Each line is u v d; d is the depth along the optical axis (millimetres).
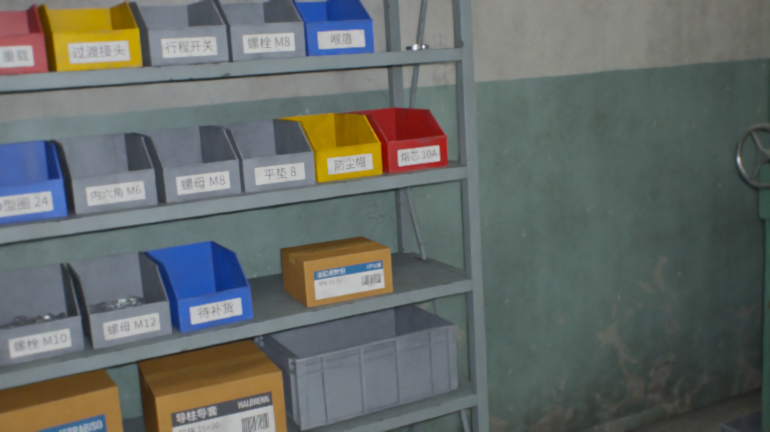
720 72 2745
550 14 2411
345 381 1899
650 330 2756
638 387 2765
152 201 1645
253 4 1911
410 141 1886
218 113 2013
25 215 1549
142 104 1931
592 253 2600
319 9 2004
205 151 1884
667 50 2629
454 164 1955
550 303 2551
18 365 1568
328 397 1884
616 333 2689
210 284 1962
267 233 2110
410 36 2218
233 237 2071
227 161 1693
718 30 2716
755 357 3009
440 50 1848
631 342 2724
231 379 1766
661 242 2726
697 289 2830
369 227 2237
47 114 1842
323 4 2007
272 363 1844
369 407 1936
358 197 2211
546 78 2434
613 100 2557
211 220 2040
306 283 1809
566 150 2501
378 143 1852
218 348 1963
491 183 2396
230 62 1641
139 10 1625
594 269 2612
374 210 2237
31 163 1762
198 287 1949
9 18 1707
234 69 1646
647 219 2685
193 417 1731
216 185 1692
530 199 2465
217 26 1648
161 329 1687
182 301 1690
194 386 1740
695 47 2681
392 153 1869
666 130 2671
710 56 2715
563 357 2602
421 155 1903
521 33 2374
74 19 1758
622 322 2695
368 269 1864
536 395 2574
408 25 2211
